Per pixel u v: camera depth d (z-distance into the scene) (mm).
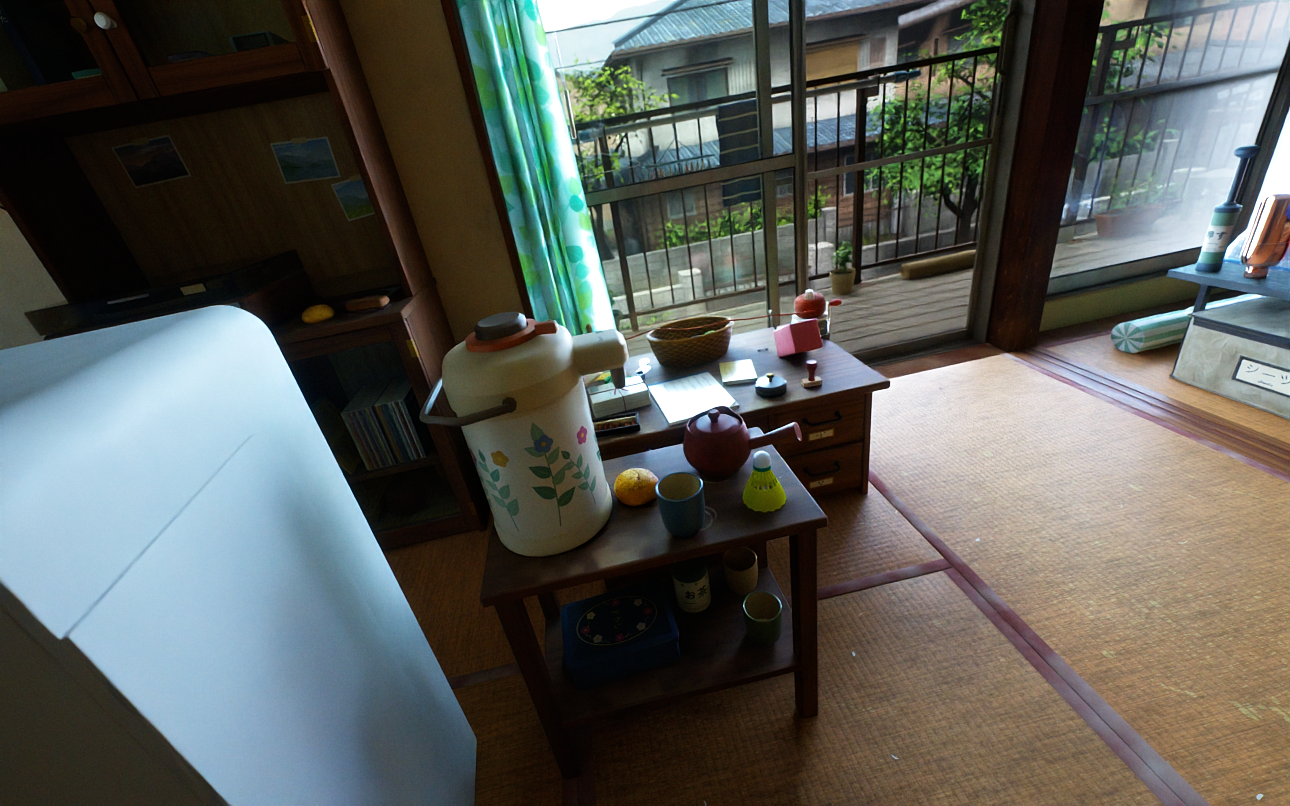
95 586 307
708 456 786
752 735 902
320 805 451
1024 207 1771
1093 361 1814
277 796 404
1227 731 793
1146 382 1647
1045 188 1718
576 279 1636
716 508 757
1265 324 1422
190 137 1311
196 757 341
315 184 1394
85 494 315
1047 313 2052
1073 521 1202
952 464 1452
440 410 1353
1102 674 895
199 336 479
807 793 812
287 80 1118
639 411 1303
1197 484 1239
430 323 1419
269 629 444
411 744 655
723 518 735
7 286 1425
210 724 358
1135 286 2057
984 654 960
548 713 805
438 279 1578
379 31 1304
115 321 1132
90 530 312
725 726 924
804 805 799
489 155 1445
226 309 549
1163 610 978
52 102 1046
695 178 1653
